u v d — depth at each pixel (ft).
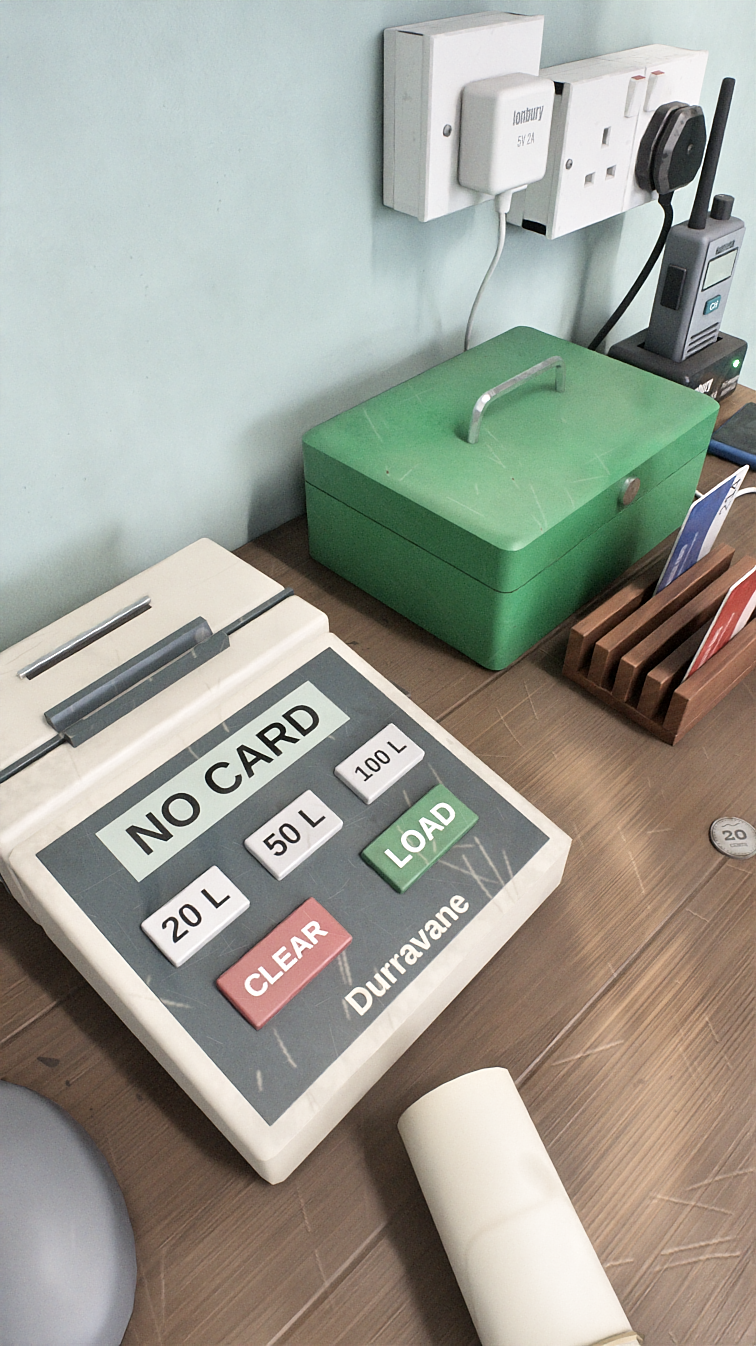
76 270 1.291
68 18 1.105
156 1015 0.981
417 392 1.702
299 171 1.465
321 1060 0.976
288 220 1.502
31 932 1.216
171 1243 0.953
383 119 1.526
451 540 1.448
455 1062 1.092
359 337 1.763
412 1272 0.934
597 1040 1.110
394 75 1.452
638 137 1.822
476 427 1.551
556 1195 0.875
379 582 1.656
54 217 1.228
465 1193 0.870
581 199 1.799
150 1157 1.015
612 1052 1.100
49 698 1.210
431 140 1.468
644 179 1.874
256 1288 0.924
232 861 1.100
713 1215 0.969
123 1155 1.016
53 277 1.272
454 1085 0.935
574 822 1.343
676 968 1.177
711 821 1.343
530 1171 0.880
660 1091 1.066
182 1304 0.913
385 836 1.134
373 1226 0.965
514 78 1.462
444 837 1.145
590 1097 1.062
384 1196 0.987
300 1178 1.000
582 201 1.805
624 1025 1.124
